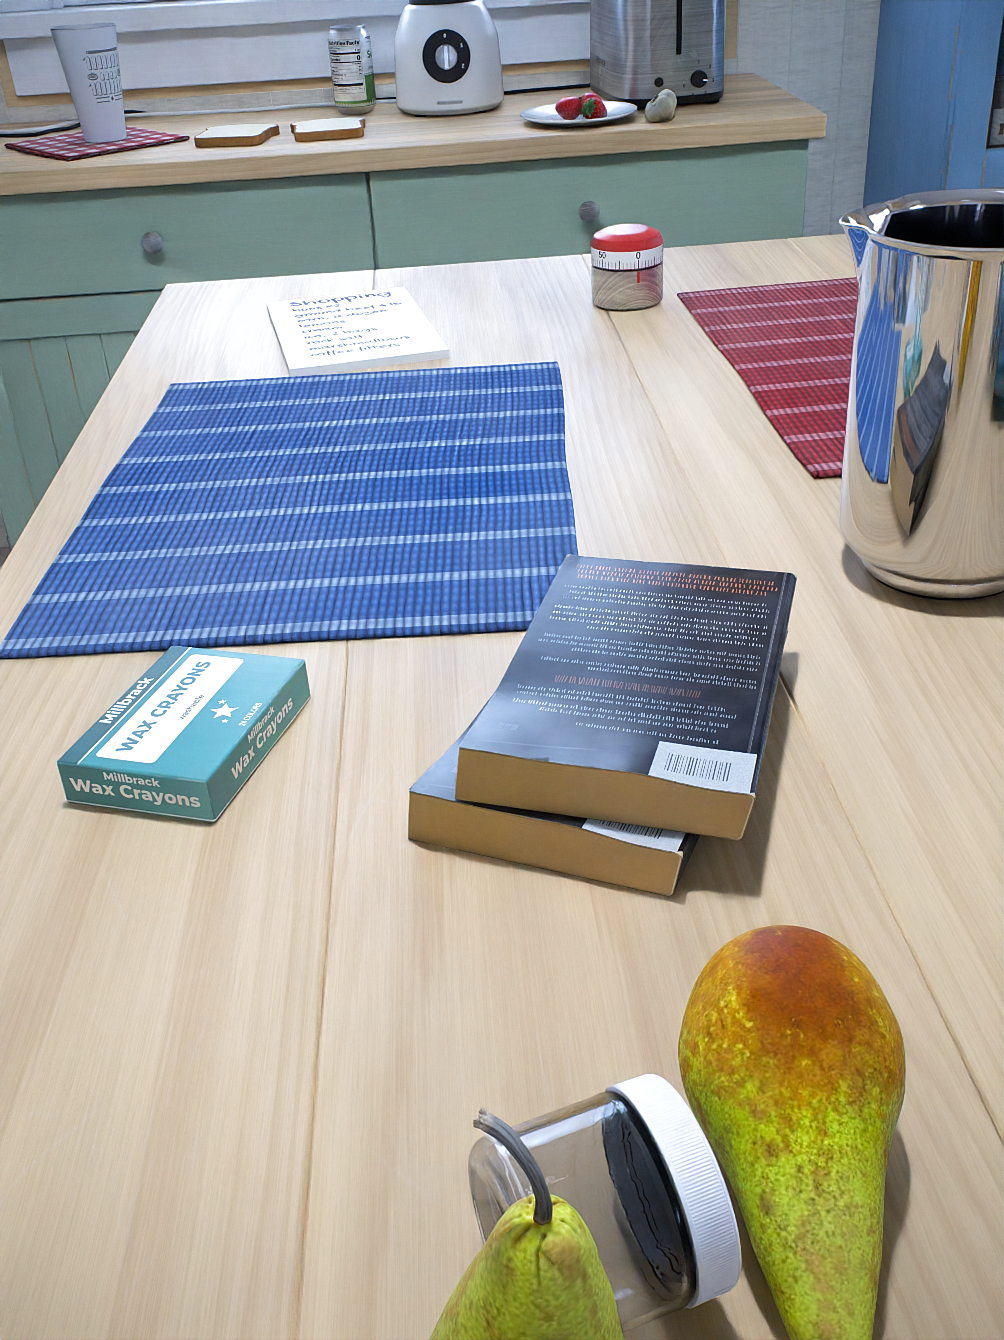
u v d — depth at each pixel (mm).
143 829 550
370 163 1864
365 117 2095
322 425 941
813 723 589
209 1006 460
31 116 2238
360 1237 379
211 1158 406
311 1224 384
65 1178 403
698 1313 354
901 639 647
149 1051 444
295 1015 454
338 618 692
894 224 661
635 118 1941
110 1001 465
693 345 1058
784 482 817
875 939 470
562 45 2221
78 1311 365
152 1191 397
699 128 1868
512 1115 413
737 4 2224
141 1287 370
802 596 690
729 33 2245
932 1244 368
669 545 751
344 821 546
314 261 1946
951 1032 433
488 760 499
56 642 686
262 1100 423
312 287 1276
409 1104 419
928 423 619
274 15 2146
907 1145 395
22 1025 458
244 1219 386
